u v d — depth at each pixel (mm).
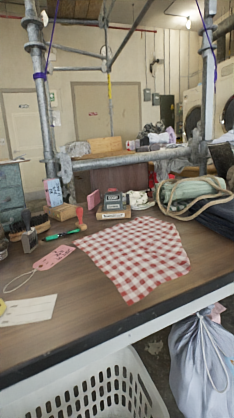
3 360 293
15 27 4205
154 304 363
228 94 3563
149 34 5287
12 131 4513
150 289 398
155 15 4792
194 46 5840
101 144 3491
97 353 345
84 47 4761
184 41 5695
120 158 1232
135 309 356
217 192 792
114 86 5171
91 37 4780
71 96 4839
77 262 519
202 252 504
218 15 5077
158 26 5282
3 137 4463
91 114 5075
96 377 864
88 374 849
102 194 1643
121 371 887
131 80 5319
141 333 375
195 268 447
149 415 728
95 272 471
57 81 4671
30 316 364
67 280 453
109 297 390
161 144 2934
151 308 357
